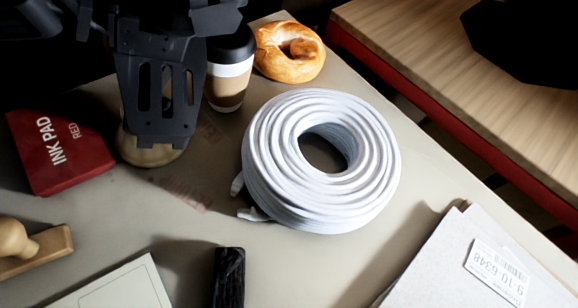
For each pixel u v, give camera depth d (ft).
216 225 1.033
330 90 1.202
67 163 1.014
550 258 1.155
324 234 1.072
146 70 0.772
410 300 0.945
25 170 0.982
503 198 4.732
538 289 1.029
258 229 1.047
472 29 1.642
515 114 1.370
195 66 0.786
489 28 1.673
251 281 0.955
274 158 0.988
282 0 2.737
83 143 1.061
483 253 1.060
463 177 1.297
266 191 0.948
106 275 0.894
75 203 1.000
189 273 0.941
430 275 0.996
